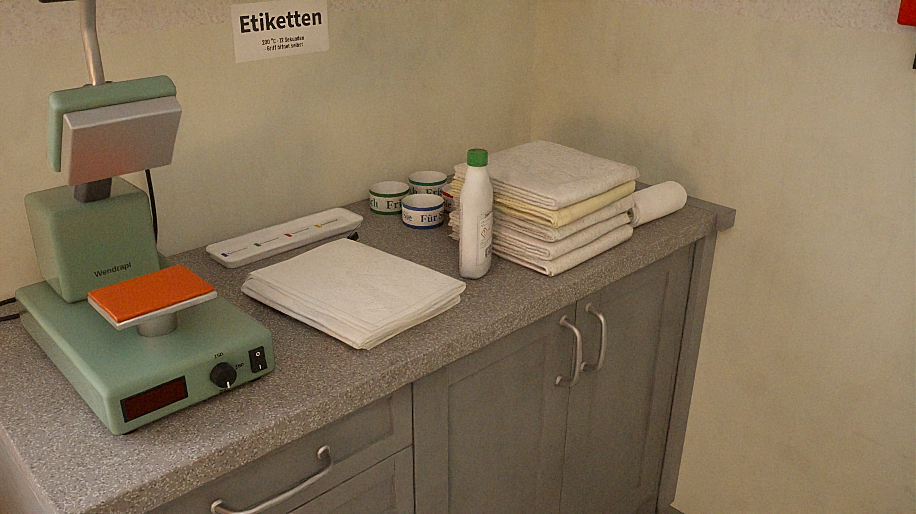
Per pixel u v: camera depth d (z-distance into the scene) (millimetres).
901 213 1368
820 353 1559
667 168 1707
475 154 1225
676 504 1960
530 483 1484
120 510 811
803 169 1481
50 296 1060
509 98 1882
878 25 1309
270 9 1371
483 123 1845
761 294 1622
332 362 1052
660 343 1673
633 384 1659
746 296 1650
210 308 1033
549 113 1912
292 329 1134
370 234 1470
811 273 1527
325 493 1084
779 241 1559
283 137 1474
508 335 1272
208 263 1344
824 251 1495
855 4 1327
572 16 1780
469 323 1155
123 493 809
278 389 991
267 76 1410
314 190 1562
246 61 1370
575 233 1327
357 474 1121
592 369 1447
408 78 1643
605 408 1603
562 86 1859
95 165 885
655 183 1741
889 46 1306
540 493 1507
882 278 1425
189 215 1386
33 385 990
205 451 874
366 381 1015
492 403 1313
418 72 1657
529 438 1431
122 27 1204
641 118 1721
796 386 1619
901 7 1241
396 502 1201
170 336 963
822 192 1465
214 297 972
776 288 1592
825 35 1380
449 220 1539
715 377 1766
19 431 900
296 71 1449
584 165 1382
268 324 1147
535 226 1286
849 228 1446
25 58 1120
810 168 1470
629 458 1760
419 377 1086
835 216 1460
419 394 1160
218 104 1360
